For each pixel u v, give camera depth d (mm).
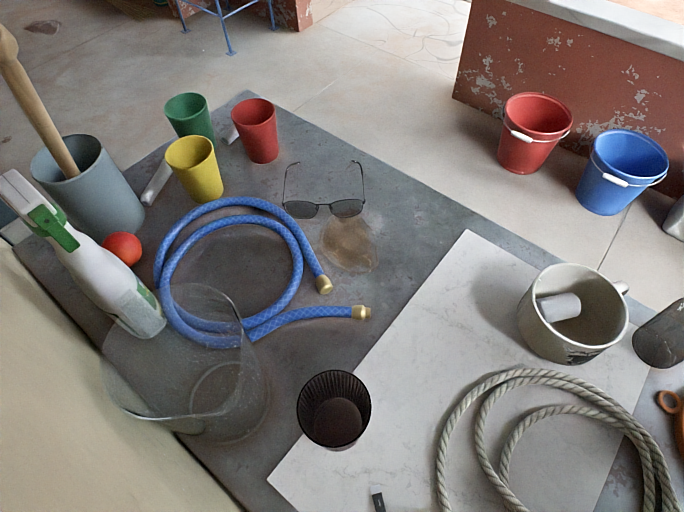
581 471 459
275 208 670
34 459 178
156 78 2254
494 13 1682
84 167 634
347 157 757
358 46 2401
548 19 1564
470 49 1860
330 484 457
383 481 458
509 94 1885
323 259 631
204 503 352
